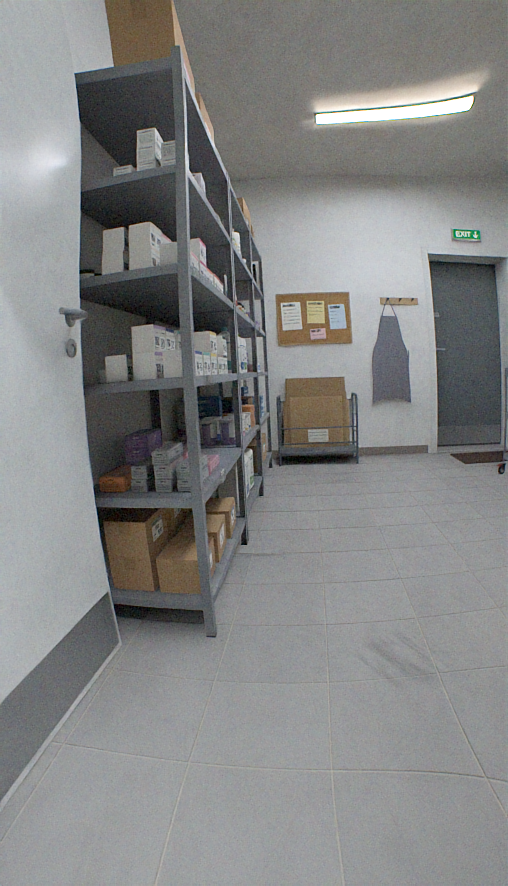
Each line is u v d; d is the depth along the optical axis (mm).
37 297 959
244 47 2158
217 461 1761
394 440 4298
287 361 4305
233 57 2218
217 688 1129
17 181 836
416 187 3820
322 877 623
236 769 817
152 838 681
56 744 881
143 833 690
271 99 2603
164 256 1276
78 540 1148
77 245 1128
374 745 853
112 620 1297
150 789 768
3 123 795
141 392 2111
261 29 2064
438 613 1409
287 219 4059
